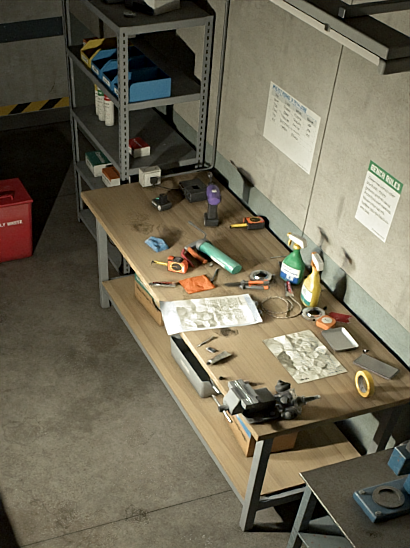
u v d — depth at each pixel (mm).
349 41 2204
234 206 4056
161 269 3659
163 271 3647
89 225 5308
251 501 3371
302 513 3118
